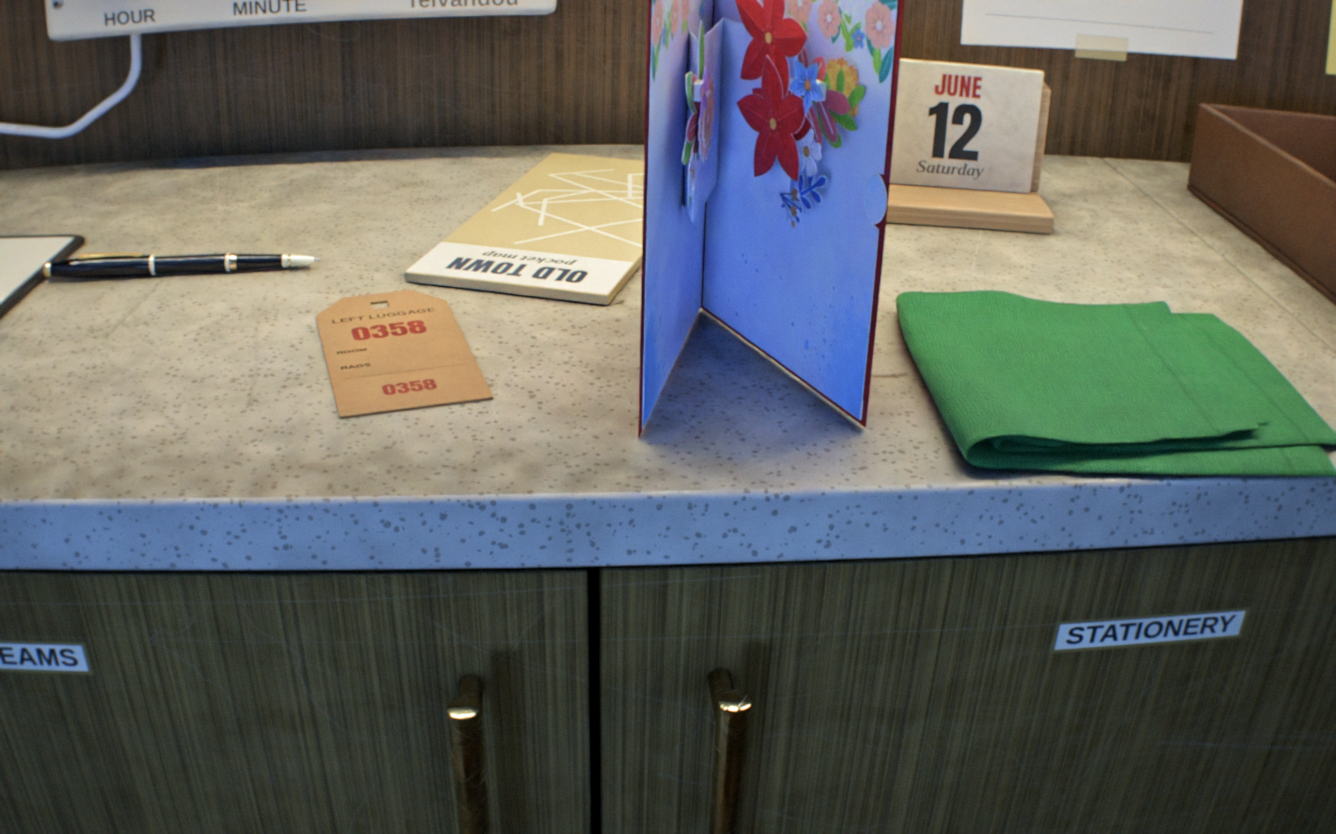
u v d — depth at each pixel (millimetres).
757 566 476
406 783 512
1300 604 513
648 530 456
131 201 727
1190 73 836
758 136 496
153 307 585
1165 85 840
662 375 512
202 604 463
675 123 475
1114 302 622
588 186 731
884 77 437
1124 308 588
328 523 444
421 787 514
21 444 466
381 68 793
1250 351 565
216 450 467
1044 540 474
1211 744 547
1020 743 532
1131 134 855
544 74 805
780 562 478
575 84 810
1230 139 742
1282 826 583
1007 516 467
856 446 484
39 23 750
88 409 493
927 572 484
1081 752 539
